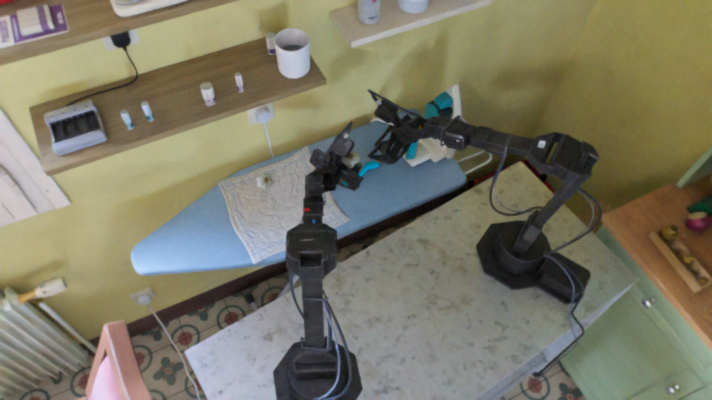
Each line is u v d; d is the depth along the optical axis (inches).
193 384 85.33
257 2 50.40
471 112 82.94
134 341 88.74
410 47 65.00
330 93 64.84
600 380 77.59
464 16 65.11
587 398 82.05
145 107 45.98
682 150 71.53
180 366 86.78
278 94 49.66
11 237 59.29
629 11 71.10
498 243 57.61
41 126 46.78
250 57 52.15
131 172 59.95
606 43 76.45
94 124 46.32
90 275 71.03
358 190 64.25
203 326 90.45
